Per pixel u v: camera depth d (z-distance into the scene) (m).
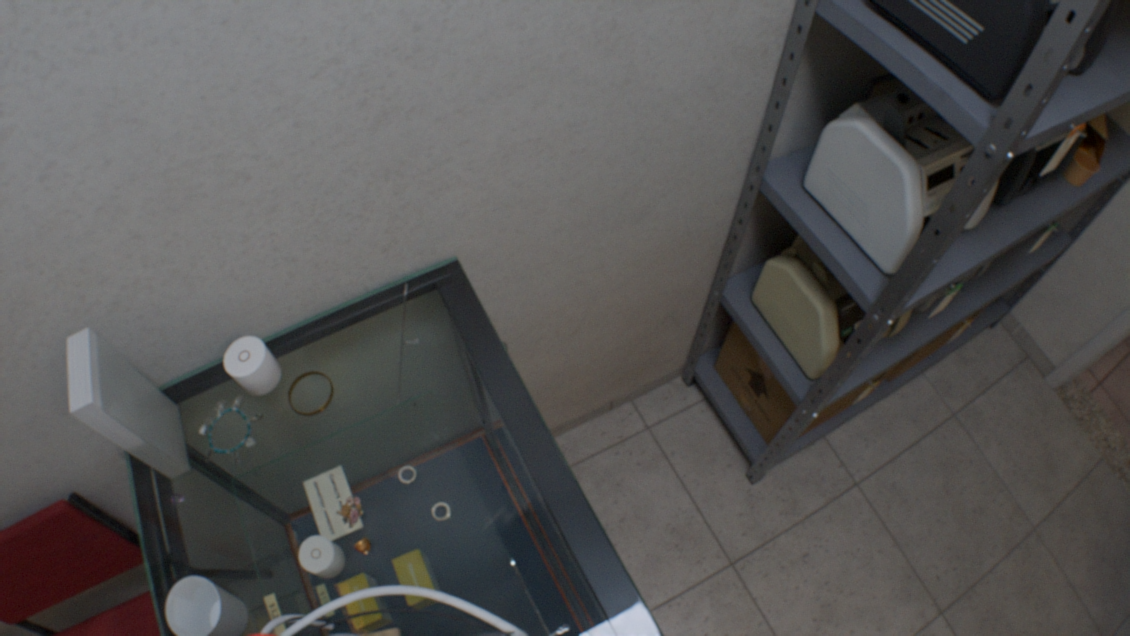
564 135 0.844
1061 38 0.483
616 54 0.764
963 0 0.603
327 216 0.754
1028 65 0.534
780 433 1.417
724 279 1.378
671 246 1.226
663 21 0.751
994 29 0.584
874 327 0.968
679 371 1.816
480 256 0.971
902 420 1.773
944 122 0.935
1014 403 1.791
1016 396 1.804
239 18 0.501
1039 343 1.815
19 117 0.443
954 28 0.634
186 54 0.499
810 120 1.092
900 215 0.878
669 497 1.672
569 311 1.241
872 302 0.954
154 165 0.569
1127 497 1.599
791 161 1.114
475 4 0.615
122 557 0.971
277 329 0.870
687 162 1.026
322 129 0.650
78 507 0.857
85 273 0.616
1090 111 0.671
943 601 1.489
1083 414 1.761
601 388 1.642
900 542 1.583
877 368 1.317
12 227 0.517
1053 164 0.710
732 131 1.012
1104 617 1.412
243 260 0.737
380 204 0.784
